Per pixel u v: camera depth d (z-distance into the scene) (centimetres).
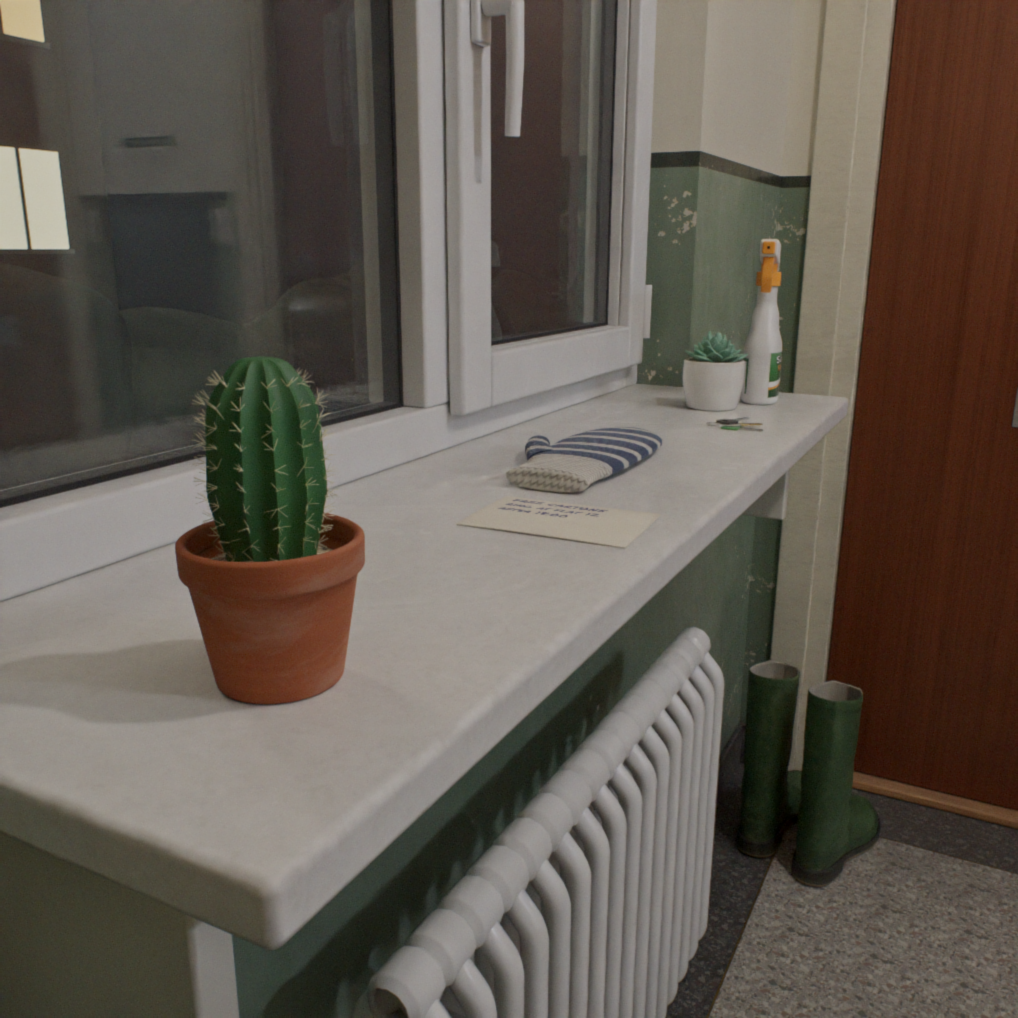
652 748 106.3
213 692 45.8
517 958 75.4
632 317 139.2
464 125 91.8
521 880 79.5
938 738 200.8
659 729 110.4
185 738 41.5
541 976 79.8
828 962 157.8
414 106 88.9
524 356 109.6
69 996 44.7
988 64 168.1
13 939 45.9
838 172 179.0
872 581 199.4
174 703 44.6
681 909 121.8
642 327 143.6
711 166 144.1
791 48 179.1
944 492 188.6
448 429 100.7
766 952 159.9
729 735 209.8
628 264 136.8
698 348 126.9
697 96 136.6
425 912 92.8
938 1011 147.8
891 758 206.6
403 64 88.4
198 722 42.9
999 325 177.1
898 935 164.1
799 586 201.8
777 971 155.7
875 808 201.4
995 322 177.3
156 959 40.5
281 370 42.7
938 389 184.6
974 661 193.7
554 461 86.0
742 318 172.5
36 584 58.8
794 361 192.6
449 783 42.4
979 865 183.0
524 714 48.8
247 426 41.6
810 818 173.7
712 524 78.0
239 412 41.5
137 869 35.1
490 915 74.9
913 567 194.8
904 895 174.3
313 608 43.2
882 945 161.7
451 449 101.2
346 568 43.7
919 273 181.3
